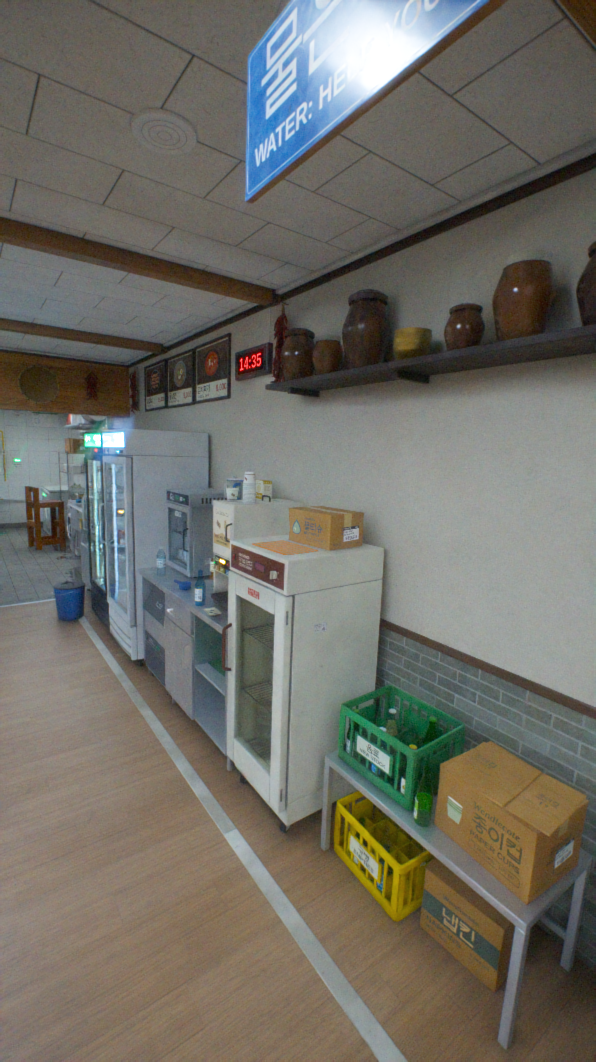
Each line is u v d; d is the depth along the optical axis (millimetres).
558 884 1423
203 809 2289
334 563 2017
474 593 1892
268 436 3069
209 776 2524
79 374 5127
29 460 9833
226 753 2523
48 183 1704
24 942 1631
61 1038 1363
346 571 2066
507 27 1018
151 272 2351
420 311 2011
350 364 2096
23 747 2706
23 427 9675
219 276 2550
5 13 1021
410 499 2130
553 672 1651
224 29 1051
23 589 5669
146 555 3591
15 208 1891
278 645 1959
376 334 2017
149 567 3554
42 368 4888
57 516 8675
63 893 1822
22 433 9681
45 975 1530
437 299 1937
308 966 1591
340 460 2504
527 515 1690
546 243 1567
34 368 4852
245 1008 1461
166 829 2158
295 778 2086
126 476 3415
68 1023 1401
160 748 2747
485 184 1621
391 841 2031
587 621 1548
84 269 2534
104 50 1116
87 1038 1366
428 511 2052
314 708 2085
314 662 2041
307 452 2737
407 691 2227
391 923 1751
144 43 1093
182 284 2510
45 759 2608
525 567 1710
